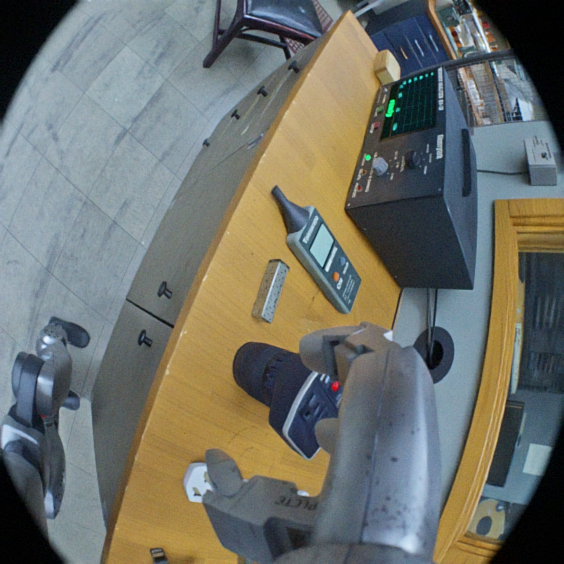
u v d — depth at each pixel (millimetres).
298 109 466
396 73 630
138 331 612
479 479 358
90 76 883
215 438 384
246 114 796
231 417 400
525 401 1515
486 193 591
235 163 593
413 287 624
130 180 1078
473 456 384
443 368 530
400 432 72
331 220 519
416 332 626
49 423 584
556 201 379
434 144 410
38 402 352
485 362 447
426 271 546
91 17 802
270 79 836
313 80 489
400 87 552
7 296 724
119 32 928
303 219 431
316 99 494
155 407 331
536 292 837
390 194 450
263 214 427
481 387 433
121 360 646
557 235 392
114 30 908
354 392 96
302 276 477
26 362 354
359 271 573
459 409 464
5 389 692
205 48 1239
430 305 624
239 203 402
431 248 480
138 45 1009
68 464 873
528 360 1261
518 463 1332
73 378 931
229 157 666
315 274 470
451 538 331
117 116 1005
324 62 510
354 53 580
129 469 311
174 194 1211
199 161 1030
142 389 435
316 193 494
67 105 836
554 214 382
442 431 473
